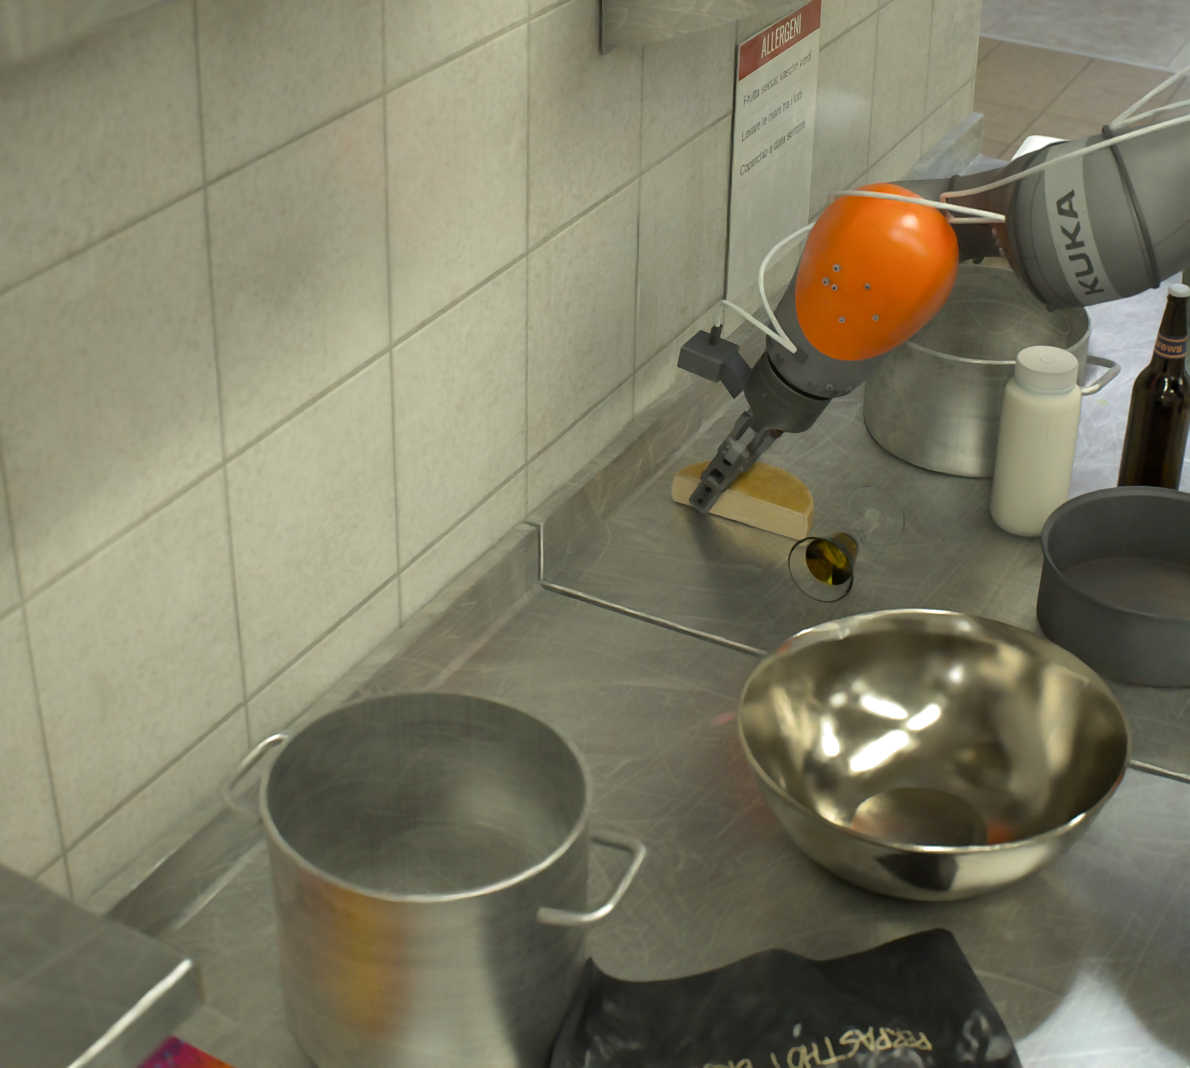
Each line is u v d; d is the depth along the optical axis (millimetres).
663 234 1862
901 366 1885
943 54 2534
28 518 1133
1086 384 2068
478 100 1507
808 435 1964
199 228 1230
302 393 1371
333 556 1450
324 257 1363
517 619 1661
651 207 1825
